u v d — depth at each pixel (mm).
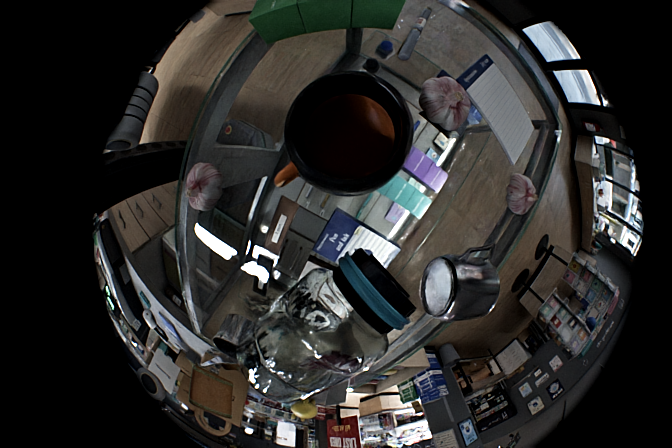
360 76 88
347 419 415
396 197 367
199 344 291
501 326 2209
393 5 61
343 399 298
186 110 592
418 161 342
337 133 147
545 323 1175
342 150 154
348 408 3183
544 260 1649
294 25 77
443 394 1200
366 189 127
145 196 357
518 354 2385
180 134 662
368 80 91
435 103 125
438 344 1948
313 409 400
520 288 1821
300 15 63
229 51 482
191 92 532
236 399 241
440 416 1060
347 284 138
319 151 152
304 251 658
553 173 1177
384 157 160
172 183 630
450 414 993
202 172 120
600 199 899
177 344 324
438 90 119
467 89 138
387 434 1704
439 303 175
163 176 301
